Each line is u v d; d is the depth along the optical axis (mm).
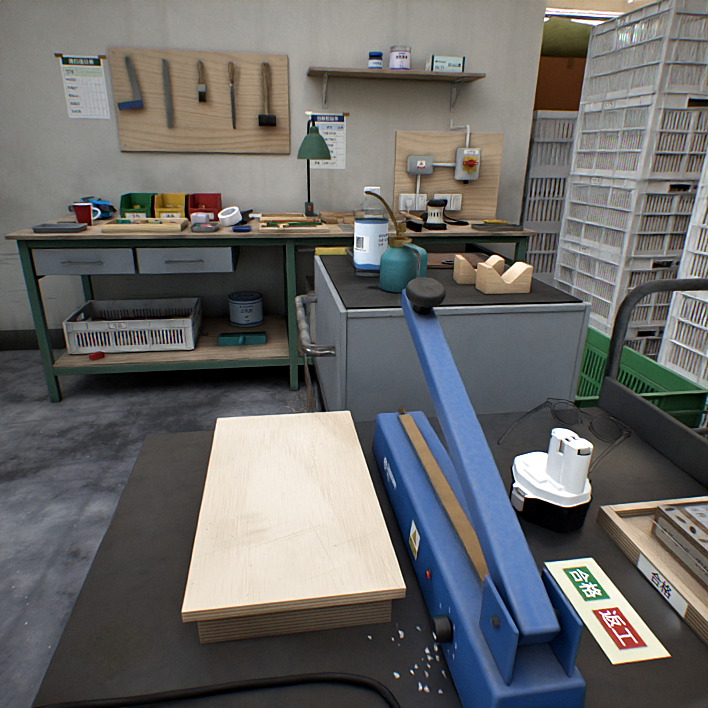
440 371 565
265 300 3314
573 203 2903
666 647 488
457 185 2921
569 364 991
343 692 443
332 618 498
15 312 3110
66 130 2820
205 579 489
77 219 2532
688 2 2120
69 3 2628
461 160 2794
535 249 3571
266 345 2774
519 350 963
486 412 1000
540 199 3424
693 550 550
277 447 710
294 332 2597
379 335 911
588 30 3760
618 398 901
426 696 441
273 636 493
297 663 467
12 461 2056
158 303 2976
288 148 3007
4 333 3142
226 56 2799
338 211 3096
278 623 490
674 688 451
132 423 2356
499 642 387
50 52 2688
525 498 631
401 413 770
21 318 3128
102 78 2761
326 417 793
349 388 938
